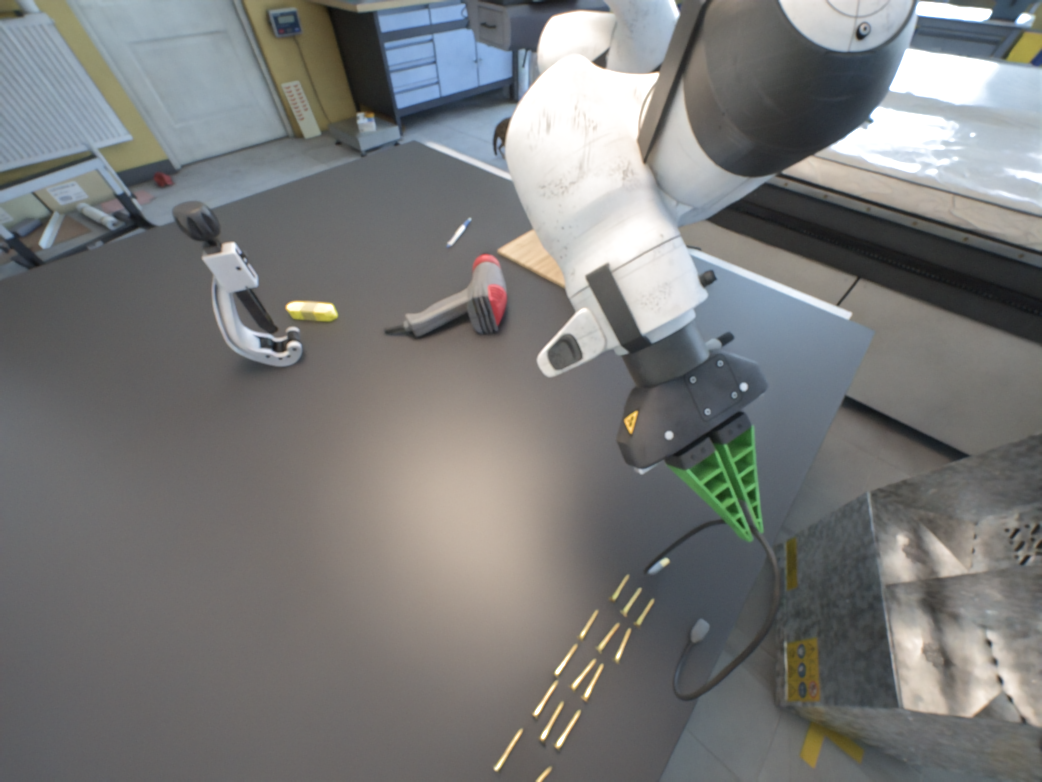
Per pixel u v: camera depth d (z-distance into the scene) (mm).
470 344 715
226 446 575
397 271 851
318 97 3325
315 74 3227
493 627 437
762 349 719
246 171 2952
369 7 2685
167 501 521
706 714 1013
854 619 853
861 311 1329
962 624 790
